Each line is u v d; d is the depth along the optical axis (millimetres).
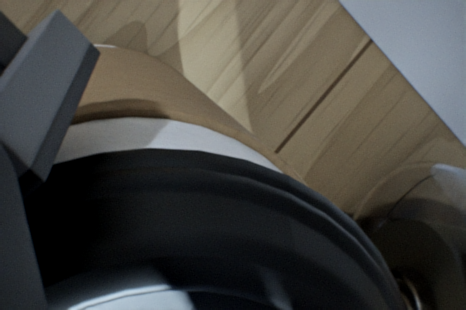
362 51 195
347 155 203
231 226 86
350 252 96
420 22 194
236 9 185
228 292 85
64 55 88
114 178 88
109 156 90
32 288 55
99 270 81
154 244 82
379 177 207
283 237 88
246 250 85
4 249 55
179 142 101
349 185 206
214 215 87
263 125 196
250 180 92
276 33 189
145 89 125
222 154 100
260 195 91
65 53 89
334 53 193
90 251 81
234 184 91
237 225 87
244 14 186
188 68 188
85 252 81
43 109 76
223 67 189
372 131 202
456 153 209
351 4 189
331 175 204
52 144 73
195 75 188
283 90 194
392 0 191
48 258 81
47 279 81
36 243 83
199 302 87
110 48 163
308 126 199
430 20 195
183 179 89
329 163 203
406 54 197
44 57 83
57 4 177
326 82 195
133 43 183
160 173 89
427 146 207
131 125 107
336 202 207
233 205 89
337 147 202
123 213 85
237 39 187
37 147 70
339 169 204
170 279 83
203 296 87
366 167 206
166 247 82
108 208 86
